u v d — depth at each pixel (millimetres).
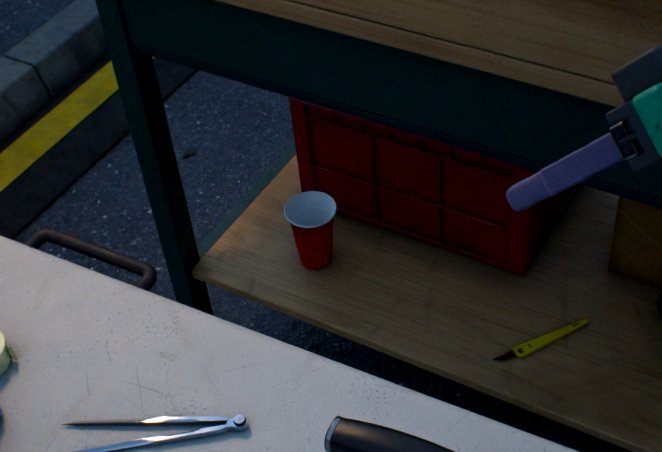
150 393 875
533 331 1518
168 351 907
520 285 1584
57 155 2247
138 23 1313
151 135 1454
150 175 1518
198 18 1250
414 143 1525
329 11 1090
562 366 1470
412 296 1583
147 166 1506
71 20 2511
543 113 1077
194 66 1313
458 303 1567
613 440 1387
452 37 1027
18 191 2173
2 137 2339
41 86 2409
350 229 1696
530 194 683
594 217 1677
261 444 831
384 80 1162
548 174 664
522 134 1110
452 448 816
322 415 847
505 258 1588
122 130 2335
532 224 1533
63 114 2332
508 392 1444
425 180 1565
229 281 1632
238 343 908
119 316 940
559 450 808
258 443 832
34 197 2179
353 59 1165
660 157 588
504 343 1506
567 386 1445
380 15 1056
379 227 1694
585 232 1654
